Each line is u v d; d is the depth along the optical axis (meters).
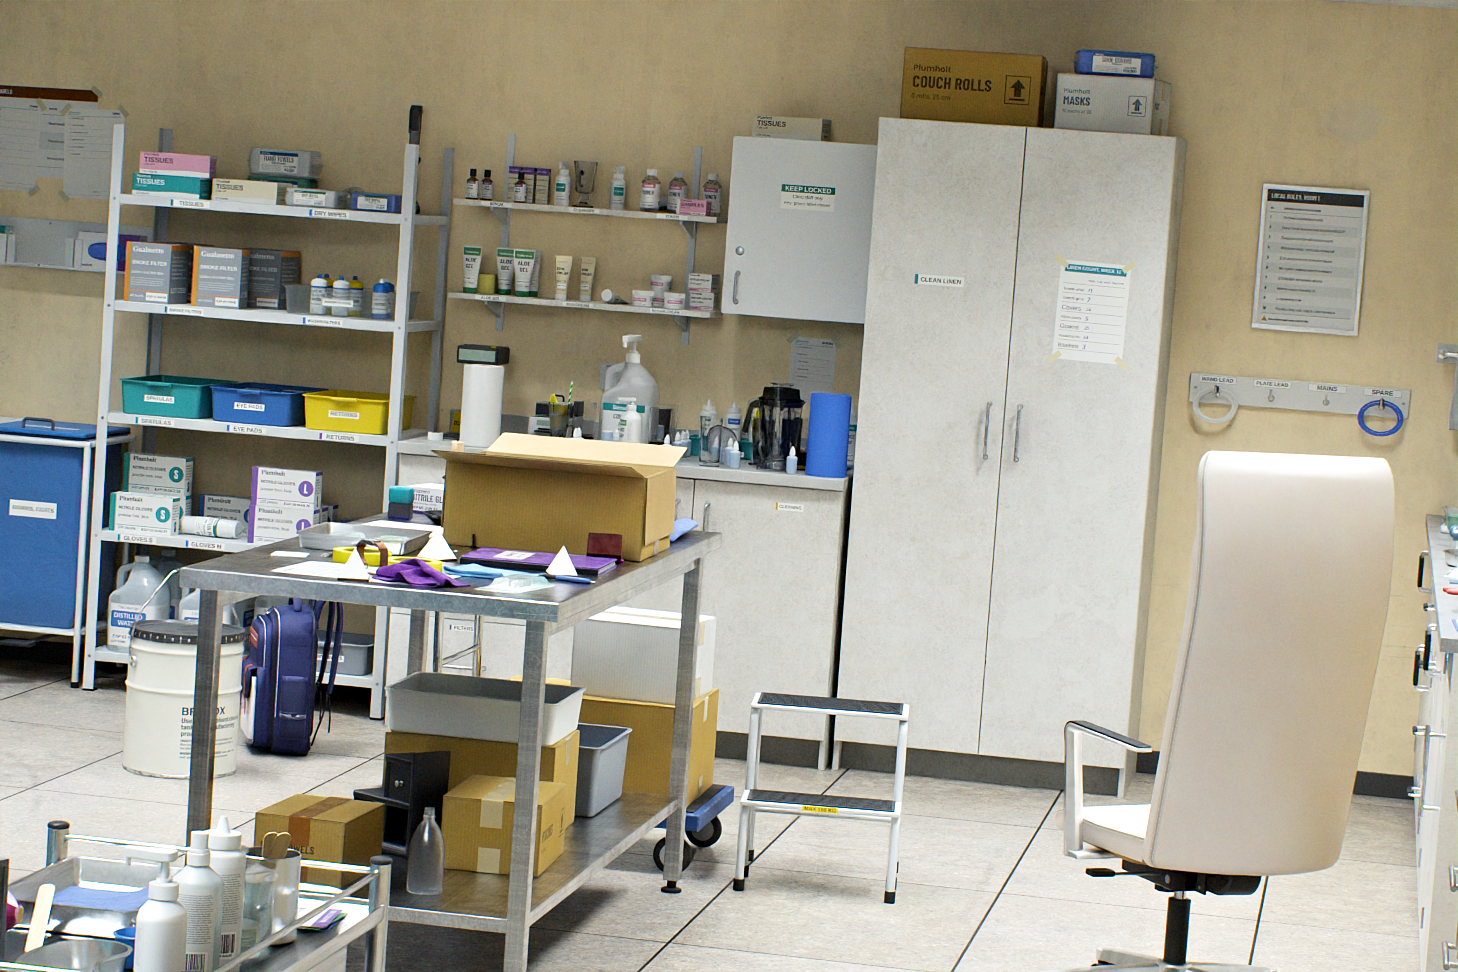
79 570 11.081
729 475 10.487
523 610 6.881
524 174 11.016
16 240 11.508
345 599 6.951
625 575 7.459
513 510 7.768
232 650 9.676
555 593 7.024
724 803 9.052
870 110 10.948
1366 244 10.682
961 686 10.461
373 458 11.344
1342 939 8.551
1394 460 10.712
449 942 7.819
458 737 7.846
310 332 11.355
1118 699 10.373
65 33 11.445
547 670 10.666
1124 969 7.472
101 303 11.487
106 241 11.389
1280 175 10.717
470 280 11.031
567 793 7.986
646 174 11.102
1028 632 10.411
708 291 10.970
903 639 10.485
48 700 10.830
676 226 11.095
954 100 10.438
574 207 10.918
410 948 7.730
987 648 10.438
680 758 8.514
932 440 10.425
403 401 11.065
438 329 11.192
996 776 10.531
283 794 9.505
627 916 8.233
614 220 11.133
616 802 8.398
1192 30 10.737
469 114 11.200
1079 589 10.372
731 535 10.524
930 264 10.389
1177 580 10.867
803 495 10.472
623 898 8.438
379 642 10.878
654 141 11.089
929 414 10.421
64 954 3.697
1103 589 10.358
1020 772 10.516
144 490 11.141
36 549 11.136
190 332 11.435
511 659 10.685
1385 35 10.626
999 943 8.223
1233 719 7.072
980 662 10.445
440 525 8.219
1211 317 10.789
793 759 10.608
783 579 10.503
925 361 10.412
